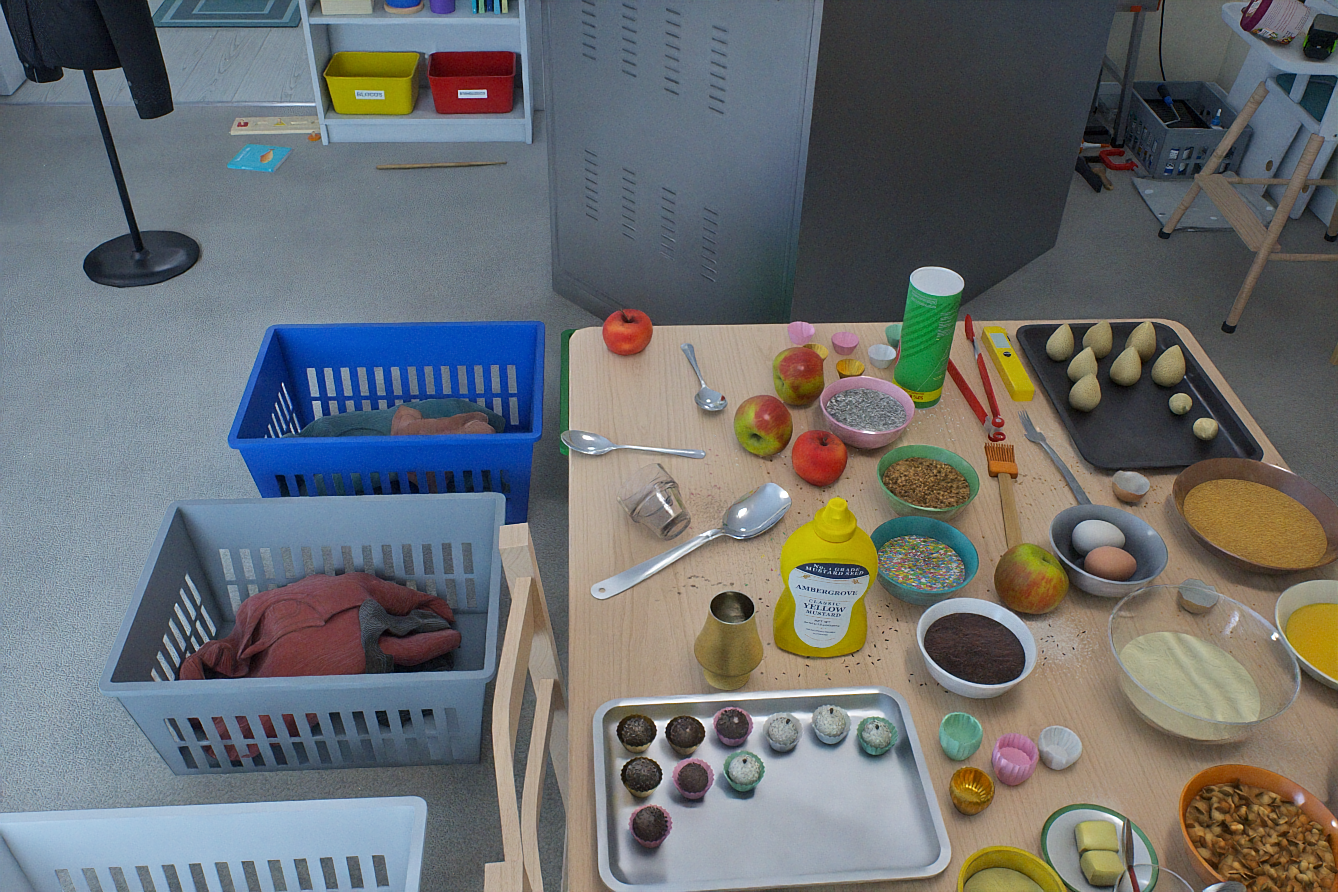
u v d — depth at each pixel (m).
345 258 3.279
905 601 1.257
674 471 1.448
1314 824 1.024
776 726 1.118
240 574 2.170
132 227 3.171
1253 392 2.898
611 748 1.124
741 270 2.607
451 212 3.501
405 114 3.816
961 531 1.378
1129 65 3.803
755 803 1.083
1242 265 3.382
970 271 3.105
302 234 3.376
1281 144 3.619
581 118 2.774
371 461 2.291
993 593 1.301
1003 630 1.206
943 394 1.587
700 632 1.180
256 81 4.217
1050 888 0.993
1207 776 1.054
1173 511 1.415
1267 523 1.362
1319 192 3.610
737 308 2.672
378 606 2.066
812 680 1.199
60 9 2.702
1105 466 1.446
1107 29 3.030
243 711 1.845
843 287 2.666
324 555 2.375
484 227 3.436
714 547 1.346
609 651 1.222
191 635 2.081
